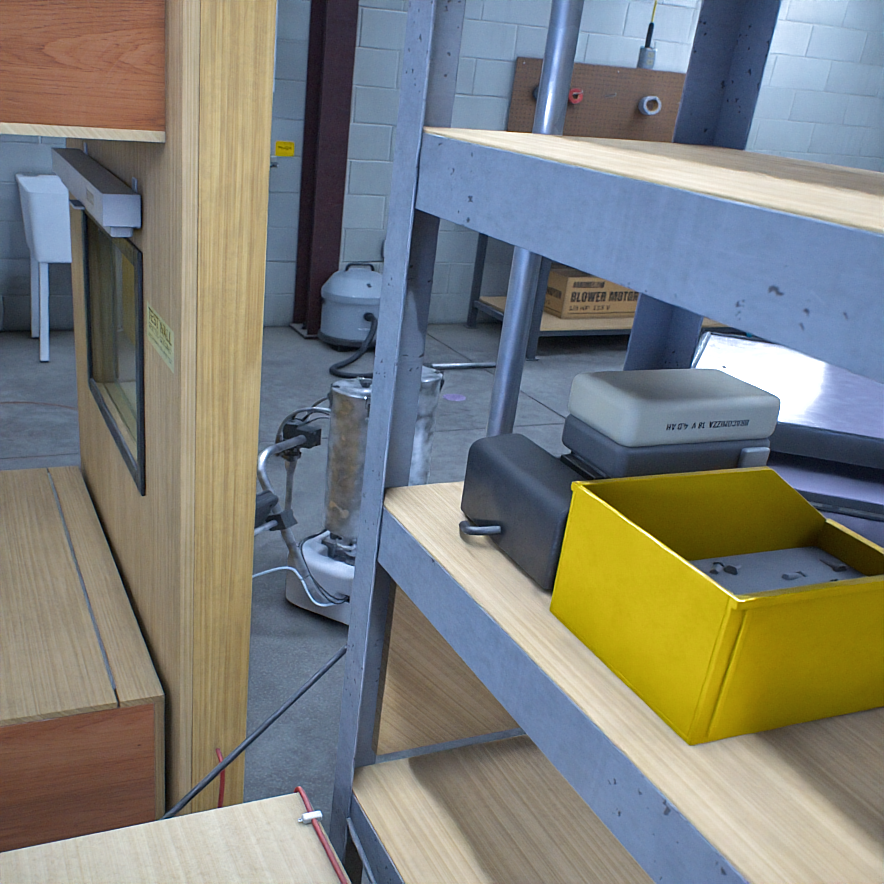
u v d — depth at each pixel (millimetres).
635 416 630
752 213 383
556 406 4604
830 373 1821
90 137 1316
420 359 739
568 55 693
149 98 1322
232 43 1239
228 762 935
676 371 704
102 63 1282
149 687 1739
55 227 4290
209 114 1266
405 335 725
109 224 1533
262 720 2260
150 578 1819
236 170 1311
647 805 481
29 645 1827
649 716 525
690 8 5589
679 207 419
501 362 796
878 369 338
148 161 1472
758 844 442
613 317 5619
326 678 2433
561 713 545
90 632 1884
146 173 1494
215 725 1722
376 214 5435
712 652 481
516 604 624
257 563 2949
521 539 655
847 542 654
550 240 510
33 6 1225
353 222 5405
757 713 512
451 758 928
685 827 456
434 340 5524
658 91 5714
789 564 648
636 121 5748
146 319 1608
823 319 357
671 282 429
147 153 1473
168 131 1333
